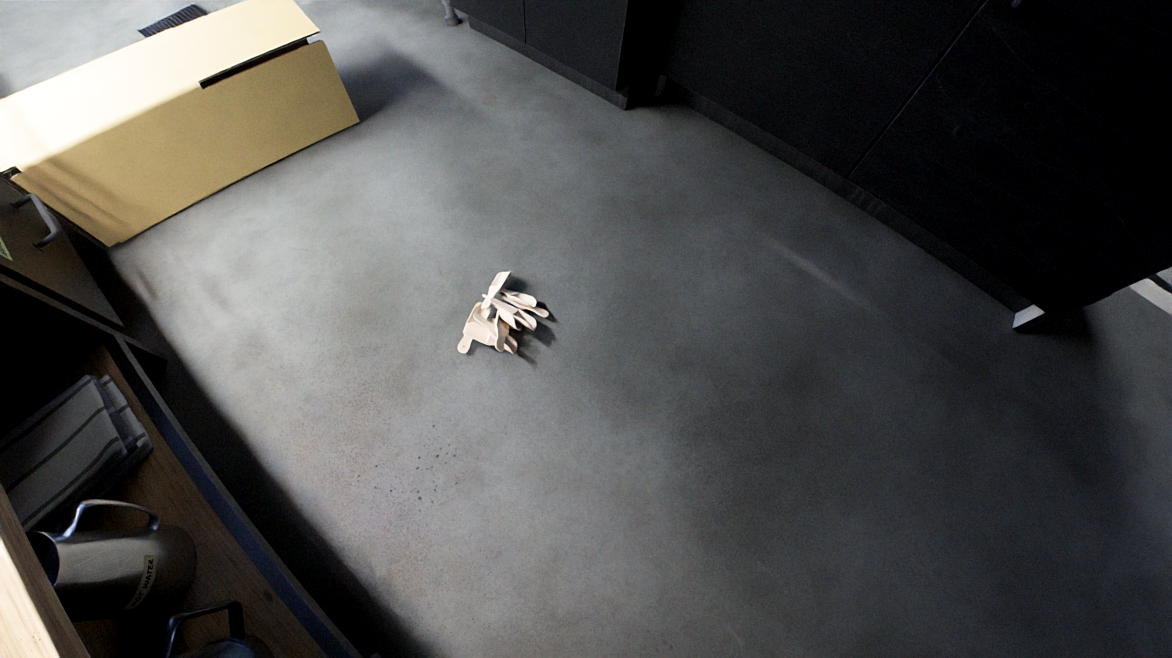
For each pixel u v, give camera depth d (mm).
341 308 780
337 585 586
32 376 536
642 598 602
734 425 723
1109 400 781
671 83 1069
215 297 776
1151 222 550
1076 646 579
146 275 789
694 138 1033
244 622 461
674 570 620
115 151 696
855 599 609
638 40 899
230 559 489
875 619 597
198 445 656
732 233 907
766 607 602
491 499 652
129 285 777
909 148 743
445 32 1185
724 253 882
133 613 414
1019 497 685
